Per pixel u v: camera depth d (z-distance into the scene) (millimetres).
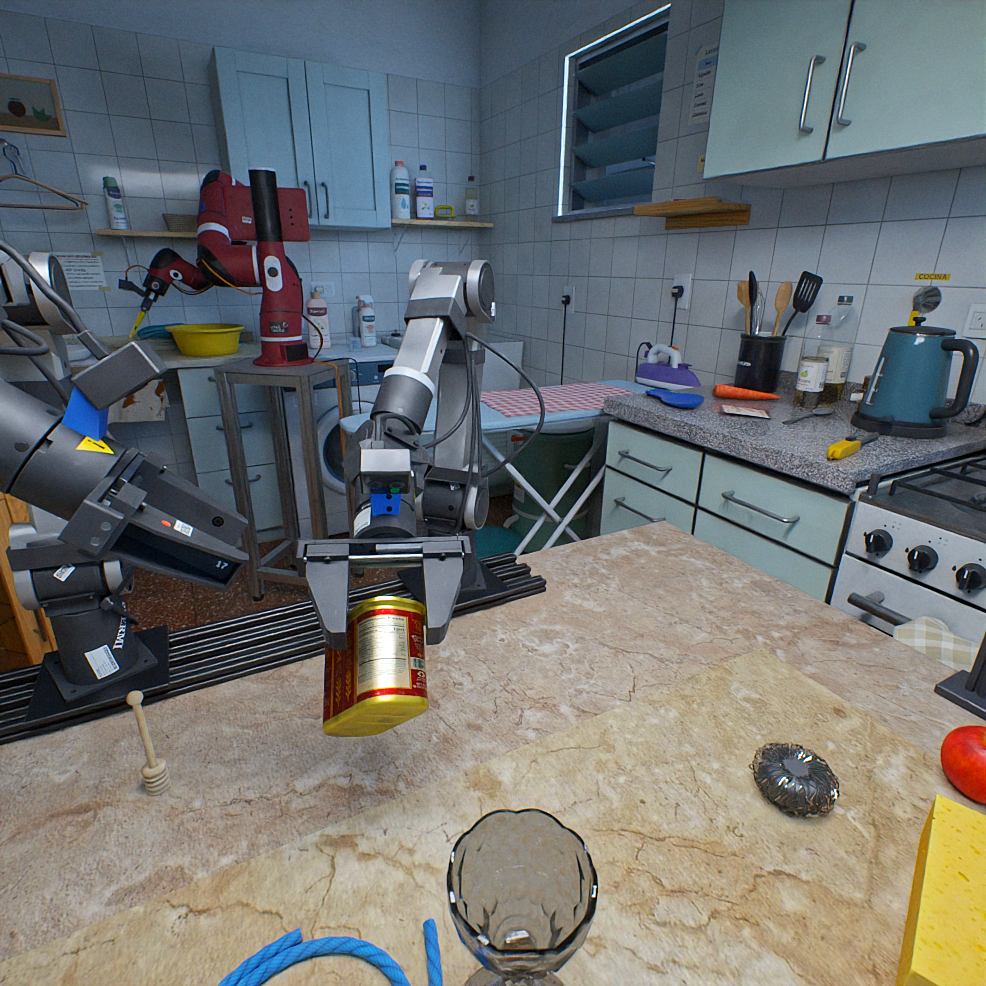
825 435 1256
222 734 605
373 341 2951
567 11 2348
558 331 2760
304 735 604
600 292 2450
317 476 2021
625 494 1623
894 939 425
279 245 1904
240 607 2237
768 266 1757
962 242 1327
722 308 1927
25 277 503
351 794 537
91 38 2275
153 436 2819
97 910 439
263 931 426
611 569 945
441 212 3133
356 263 3009
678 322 2103
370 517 515
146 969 402
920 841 491
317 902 445
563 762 574
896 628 914
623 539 1050
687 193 1975
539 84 2583
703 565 961
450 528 794
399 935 424
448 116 2994
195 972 400
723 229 1874
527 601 852
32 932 424
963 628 907
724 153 1453
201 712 634
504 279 3115
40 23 2196
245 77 2310
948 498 942
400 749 588
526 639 764
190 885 457
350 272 3009
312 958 409
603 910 442
